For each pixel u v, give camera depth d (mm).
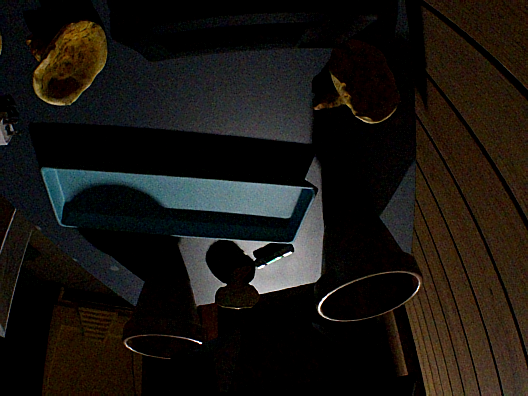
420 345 900
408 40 237
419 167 571
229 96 269
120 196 334
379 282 391
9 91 229
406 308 1072
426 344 805
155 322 381
